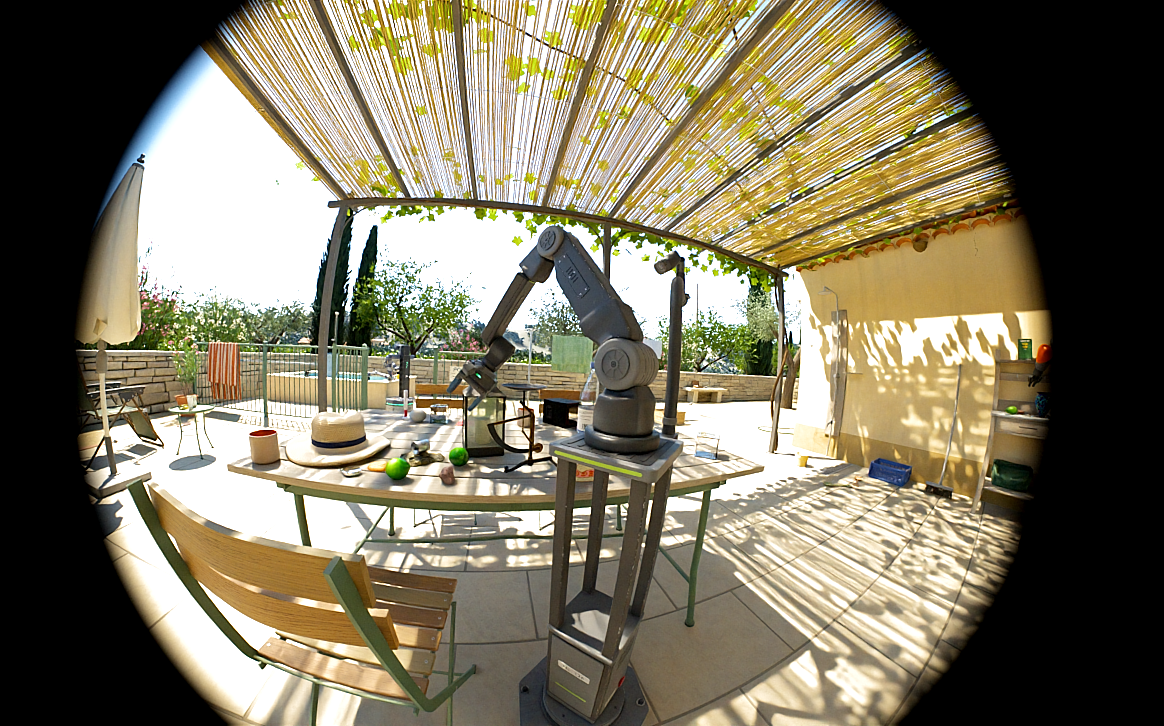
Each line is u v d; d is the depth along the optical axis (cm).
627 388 42.3
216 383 255.6
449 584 55.6
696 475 70.4
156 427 138.9
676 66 86.1
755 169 142.3
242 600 15.7
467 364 62.9
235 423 227.6
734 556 118.1
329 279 181.7
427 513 153.9
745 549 122.6
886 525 107.4
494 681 55.6
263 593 16.6
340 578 16.2
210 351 246.8
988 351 91.1
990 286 84.2
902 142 67.6
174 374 203.1
